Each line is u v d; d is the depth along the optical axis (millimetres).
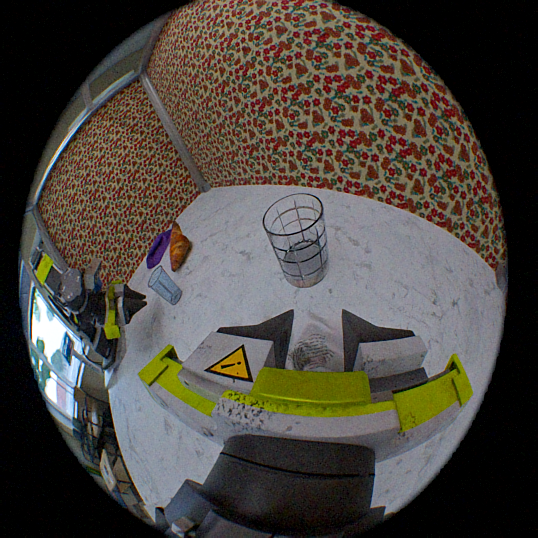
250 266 312
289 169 395
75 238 332
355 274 214
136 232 619
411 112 83
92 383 899
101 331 316
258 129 346
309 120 248
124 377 280
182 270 417
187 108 394
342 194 328
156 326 334
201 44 130
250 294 274
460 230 111
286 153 359
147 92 320
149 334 330
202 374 57
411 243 189
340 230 271
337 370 148
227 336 81
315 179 363
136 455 129
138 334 353
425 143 100
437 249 153
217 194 664
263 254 316
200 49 148
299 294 237
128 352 331
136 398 228
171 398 54
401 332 57
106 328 165
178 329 297
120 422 191
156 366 70
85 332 241
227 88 268
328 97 179
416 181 165
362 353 54
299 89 197
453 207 109
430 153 102
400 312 153
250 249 341
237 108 317
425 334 117
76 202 285
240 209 470
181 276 402
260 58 161
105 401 1051
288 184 441
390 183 220
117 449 657
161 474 106
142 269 612
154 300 404
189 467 123
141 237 648
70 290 112
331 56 97
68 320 175
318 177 352
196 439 155
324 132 249
